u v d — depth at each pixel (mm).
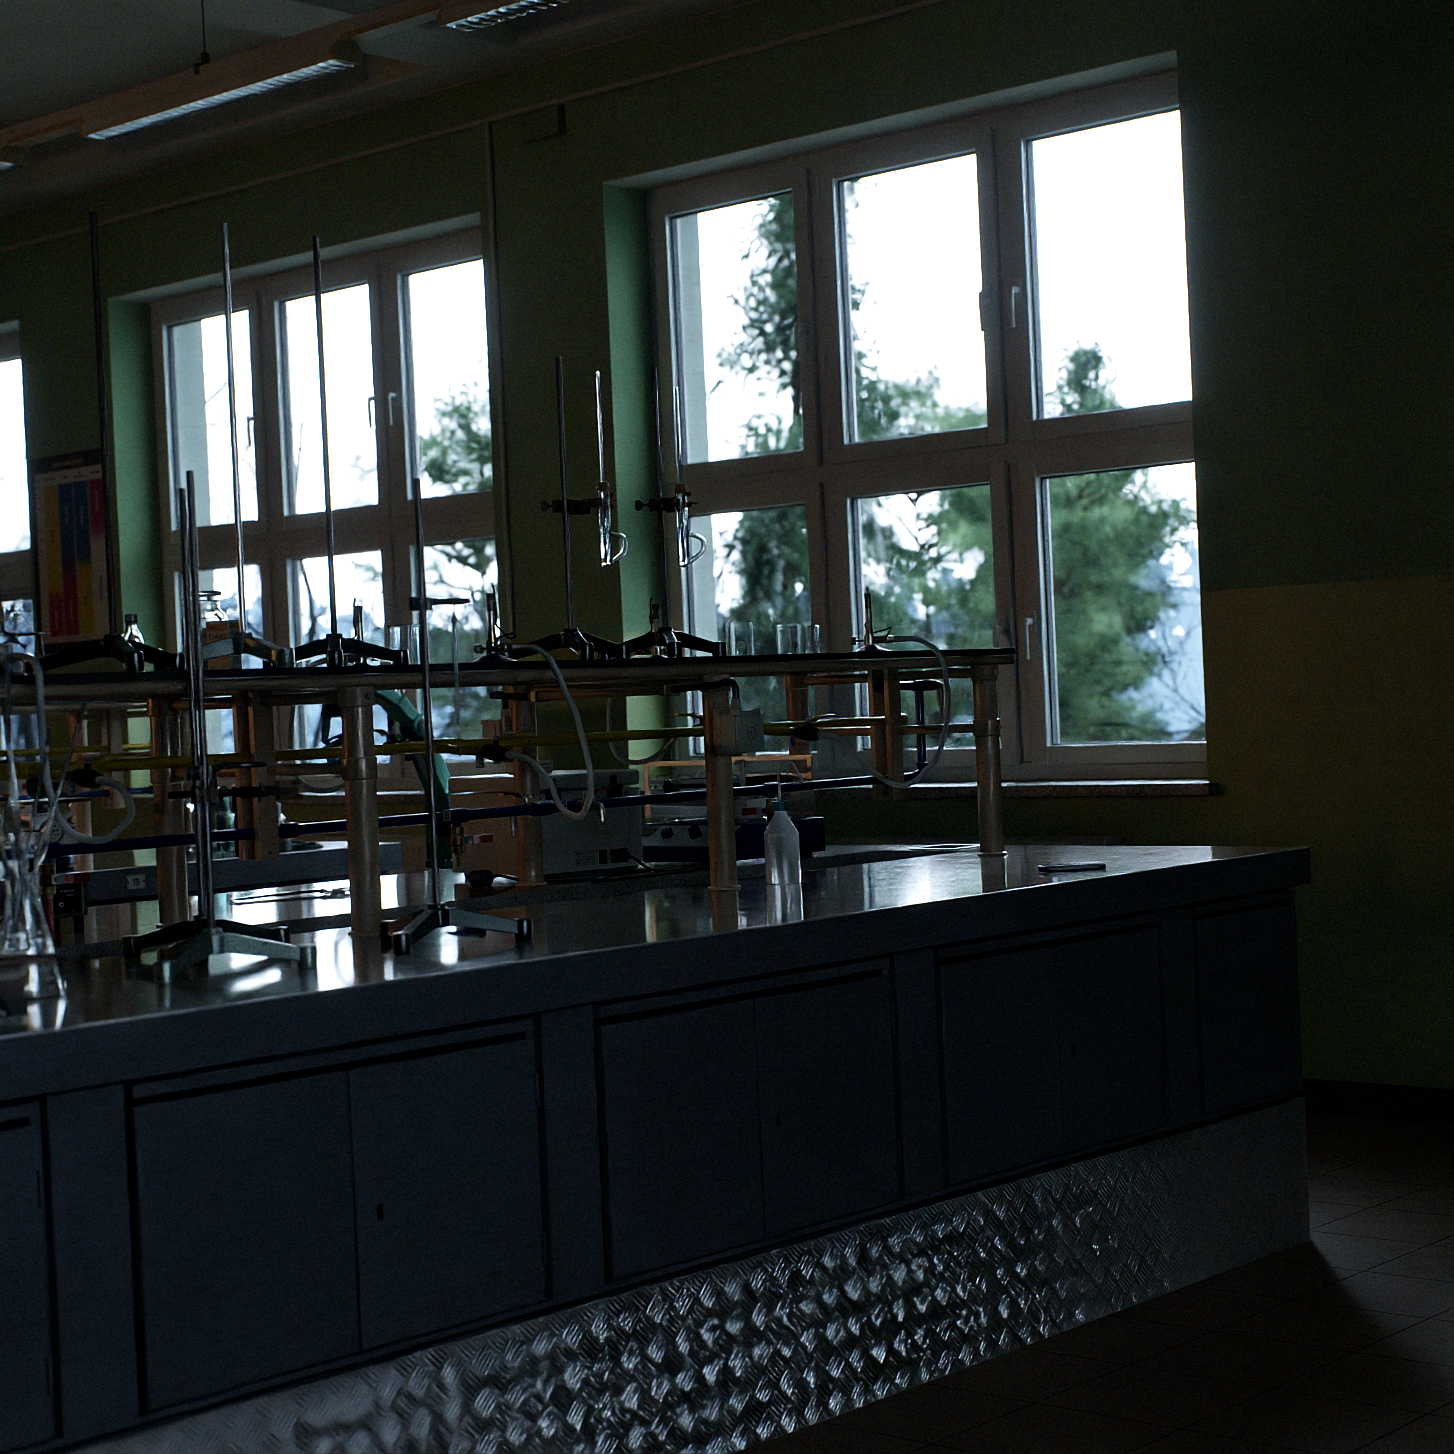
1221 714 7624
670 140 8995
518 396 9551
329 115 10103
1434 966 7203
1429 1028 7220
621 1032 4191
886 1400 4653
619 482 9247
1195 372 7636
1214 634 7629
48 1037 3367
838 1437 4435
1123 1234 5253
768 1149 4451
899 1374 4702
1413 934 7241
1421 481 7171
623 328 9282
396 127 9940
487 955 4111
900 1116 4730
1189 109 7615
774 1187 4460
